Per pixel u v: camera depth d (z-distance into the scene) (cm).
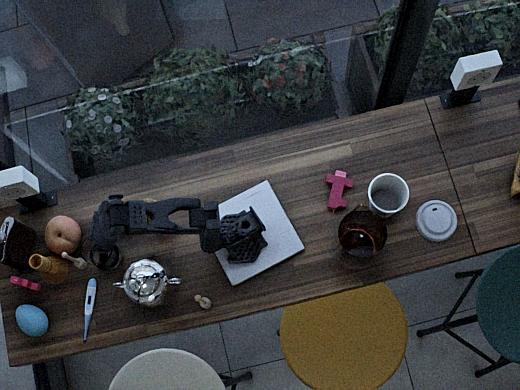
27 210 132.7
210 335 216.3
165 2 224.3
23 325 120.2
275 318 216.6
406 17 118.6
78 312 125.9
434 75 187.8
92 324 125.1
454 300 214.1
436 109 133.5
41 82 249.3
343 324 150.5
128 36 224.7
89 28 205.2
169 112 178.7
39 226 131.8
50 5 183.0
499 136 130.8
